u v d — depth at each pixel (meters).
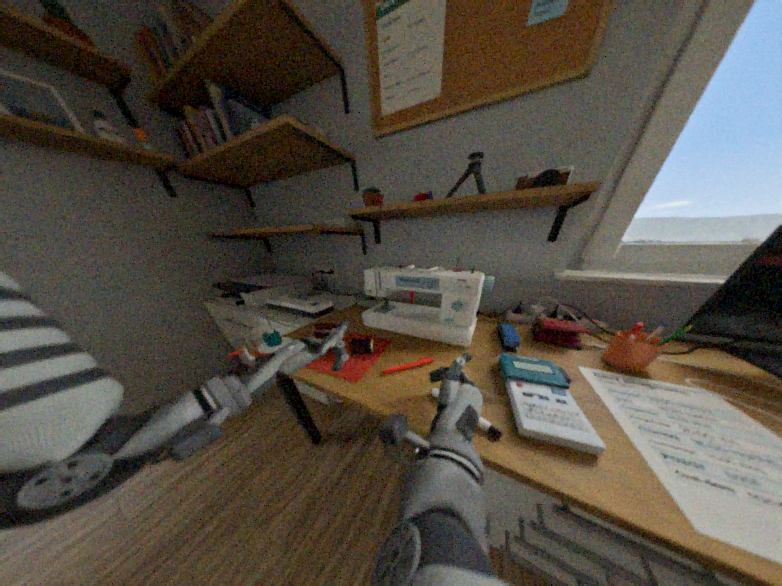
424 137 0.624
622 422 0.303
